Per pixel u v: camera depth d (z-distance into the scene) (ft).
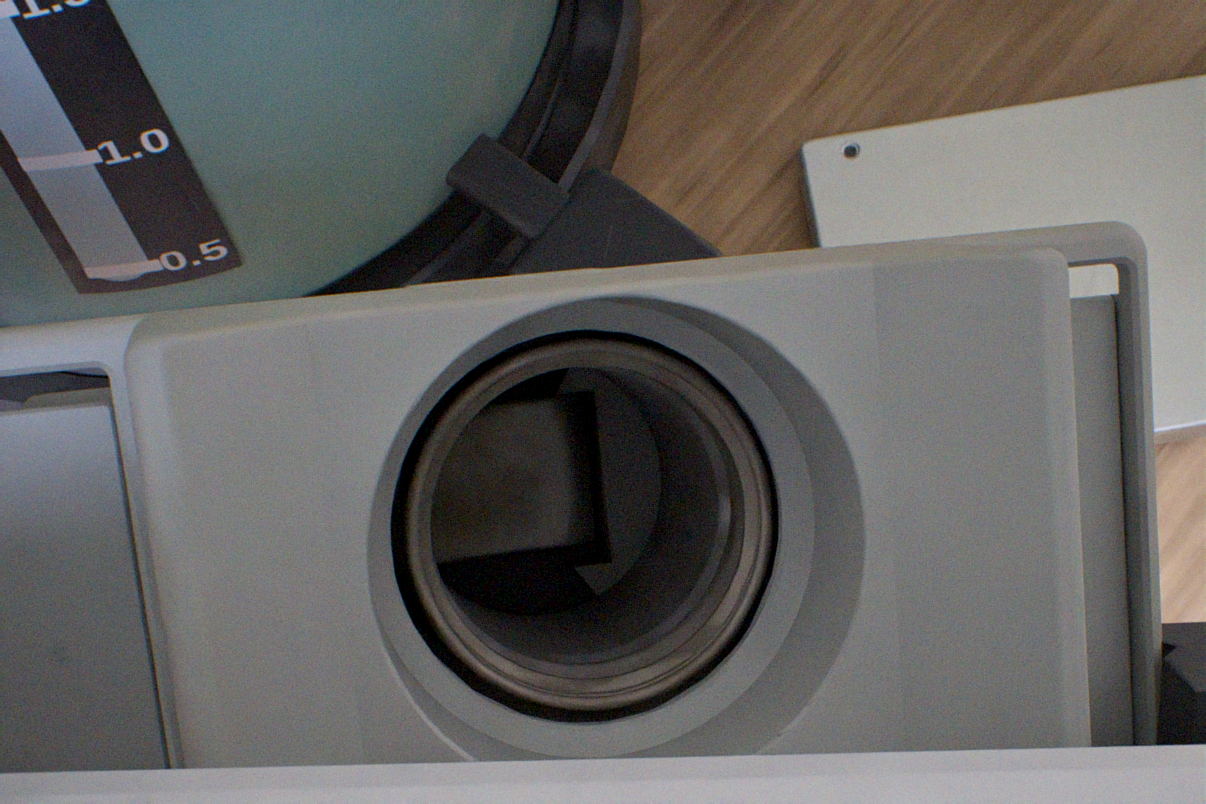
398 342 0.305
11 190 0.966
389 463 0.335
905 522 0.331
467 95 1.075
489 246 1.171
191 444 0.284
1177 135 1.228
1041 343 0.312
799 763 0.249
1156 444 1.205
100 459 0.346
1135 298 0.383
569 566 0.435
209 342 0.285
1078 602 0.323
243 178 0.998
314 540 0.305
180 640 0.287
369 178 1.056
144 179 0.968
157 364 0.278
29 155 0.935
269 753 0.299
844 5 1.280
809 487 0.353
